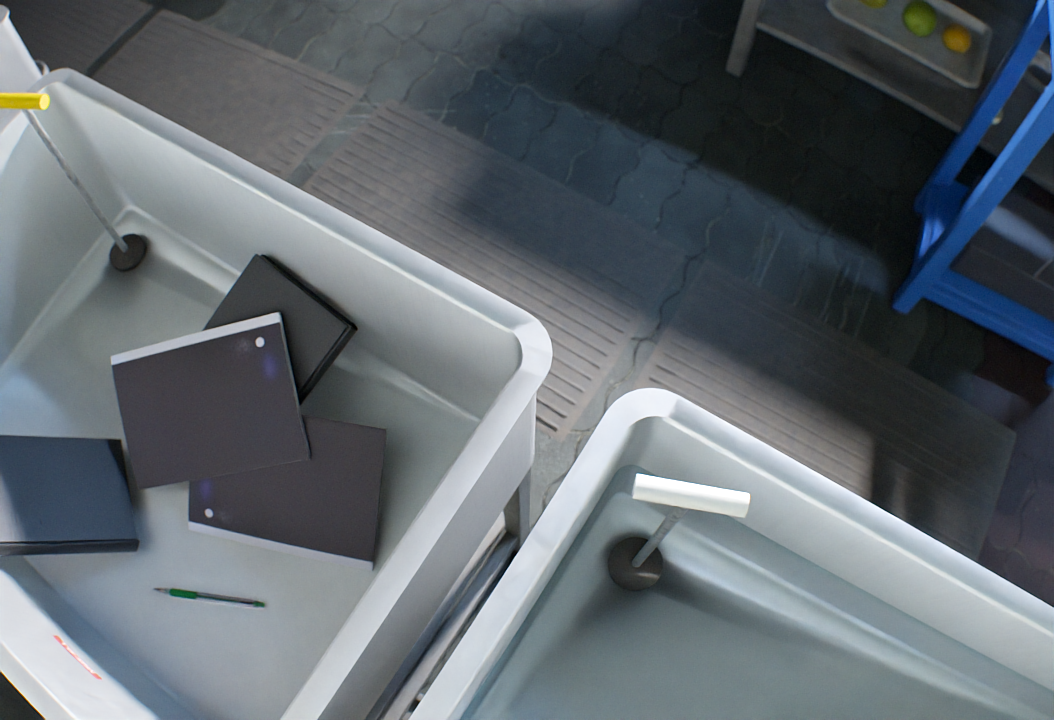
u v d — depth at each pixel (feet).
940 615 2.151
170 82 6.170
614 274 5.430
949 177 5.190
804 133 6.013
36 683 1.728
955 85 5.481
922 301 5.420
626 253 5.499
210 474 2.757
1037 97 5.510
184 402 2.750
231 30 6.442
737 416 5.031
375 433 2.742
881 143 6.011
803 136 6.000
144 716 2.130
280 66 6.218
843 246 5.588
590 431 4.996
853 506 1.988
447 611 4.011
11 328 3.037
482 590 4.080
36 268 3.034
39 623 2.171
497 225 5.573
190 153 2.426
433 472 2.949
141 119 2.491
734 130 5.996
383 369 3.112
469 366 2.592
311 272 2.704
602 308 5.325
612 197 5.704
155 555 2.781
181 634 2.663
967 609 2.000
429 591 2.439
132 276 3.271
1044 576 4.581
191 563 2.776
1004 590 1.883
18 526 2.386
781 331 5.278
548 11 6.505
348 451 2.749
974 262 4.776
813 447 4.947
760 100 6.139
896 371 5.180
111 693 2.101
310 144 5.873
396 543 2.838
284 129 5.923
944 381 5.165
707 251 5.537
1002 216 4.770
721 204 5.703
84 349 3.123
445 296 2.223
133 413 2.763
